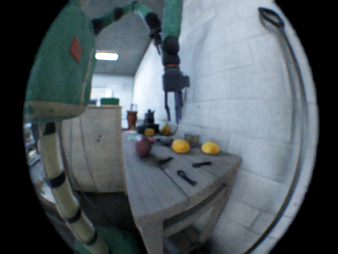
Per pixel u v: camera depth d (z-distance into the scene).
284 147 0.130
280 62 0.111
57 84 0.071
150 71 1.376
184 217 0.175
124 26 0.987
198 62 0.500
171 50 0.273
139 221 0.090
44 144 0.069
